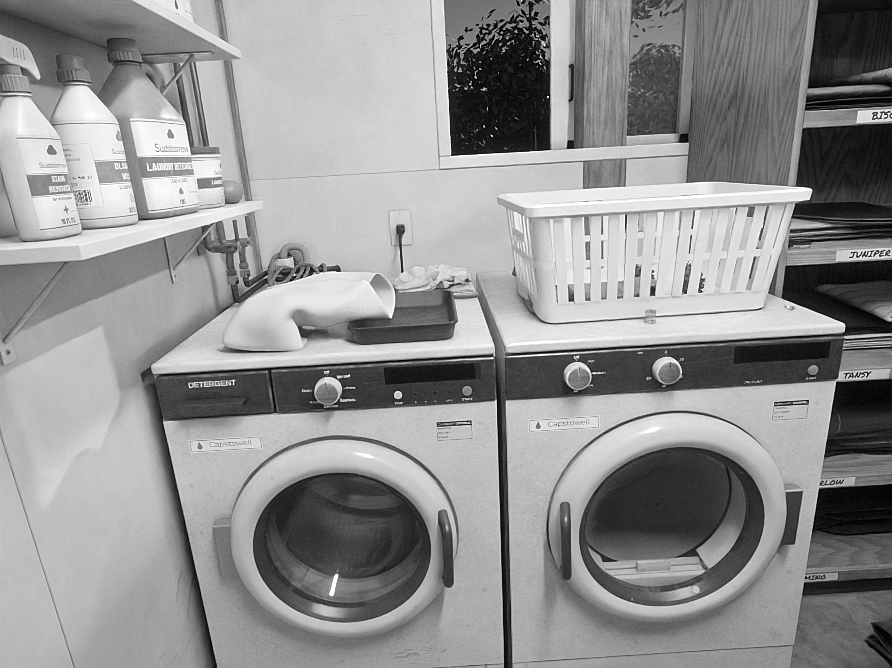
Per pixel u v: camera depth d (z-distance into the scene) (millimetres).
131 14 868
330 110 1766
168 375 1124
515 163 1822
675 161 1837
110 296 1049
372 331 1137
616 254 1159
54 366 886
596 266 1166
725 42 1561
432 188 1843
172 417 1141
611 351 1123
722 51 1580
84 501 940
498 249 1907
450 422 1165
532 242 1178
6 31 826
